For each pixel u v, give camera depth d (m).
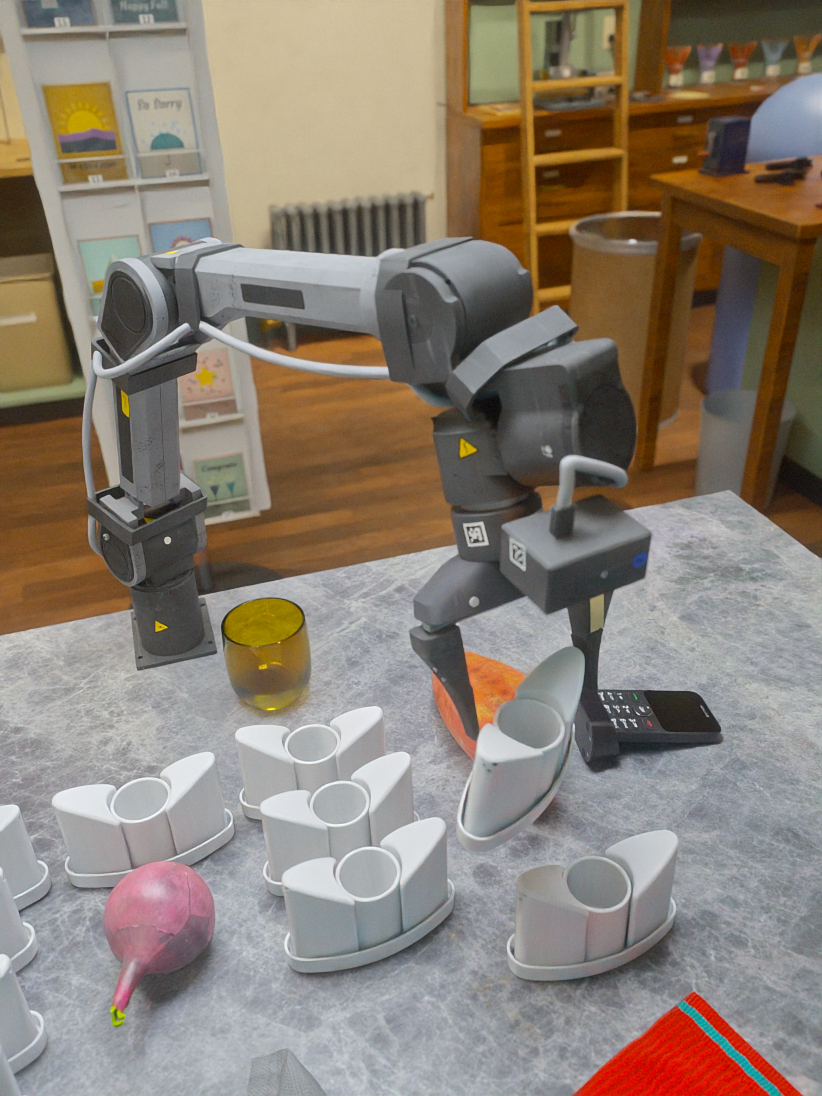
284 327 4.173
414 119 3.998
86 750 0.840
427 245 0.530
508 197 3.847
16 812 0.670
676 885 0.698
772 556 1.070
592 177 3.919
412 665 0.924
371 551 2.684
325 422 3.462
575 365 0.472
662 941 0.659
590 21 3.999
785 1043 0.597
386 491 2.991
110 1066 0.599
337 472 3.114
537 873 0.615
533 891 0.598
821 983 0.631
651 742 0.824
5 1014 0.577
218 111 3.751
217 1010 0.627
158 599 0.906
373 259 0.573
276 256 0.616
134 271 0.659
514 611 0.996
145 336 0.683
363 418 3.481
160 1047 0.608
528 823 0.593
